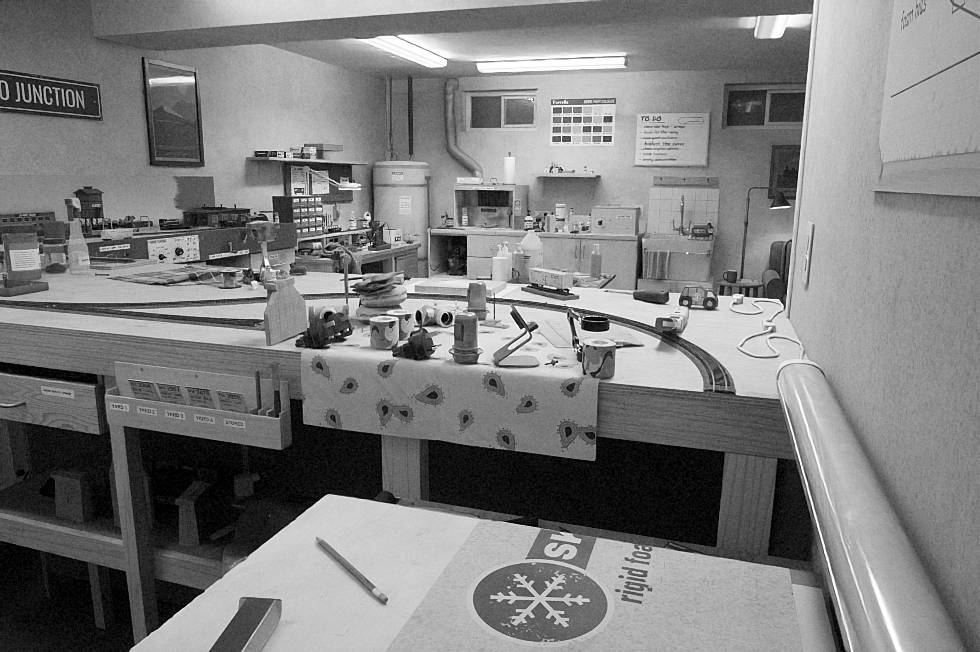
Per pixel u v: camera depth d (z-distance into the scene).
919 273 0.585
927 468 0.525
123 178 3.908
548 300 1.744
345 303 1.670
